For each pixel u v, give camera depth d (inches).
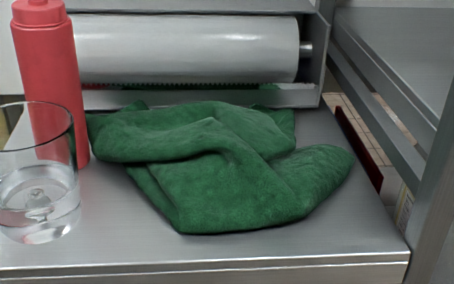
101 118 19.50
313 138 22.47
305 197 16.96
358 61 23.83
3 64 28.45
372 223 17.37
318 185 17.55
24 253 15.44
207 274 15.81
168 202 17.22
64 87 17.40
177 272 15.65
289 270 16.07
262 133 19.22
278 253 15.88
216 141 17.06
